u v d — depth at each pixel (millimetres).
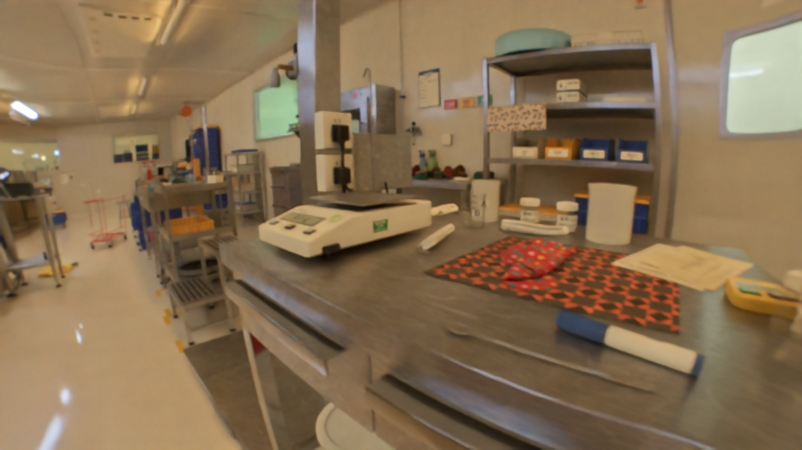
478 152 2518
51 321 1597
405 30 2777
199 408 1128
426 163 2885
